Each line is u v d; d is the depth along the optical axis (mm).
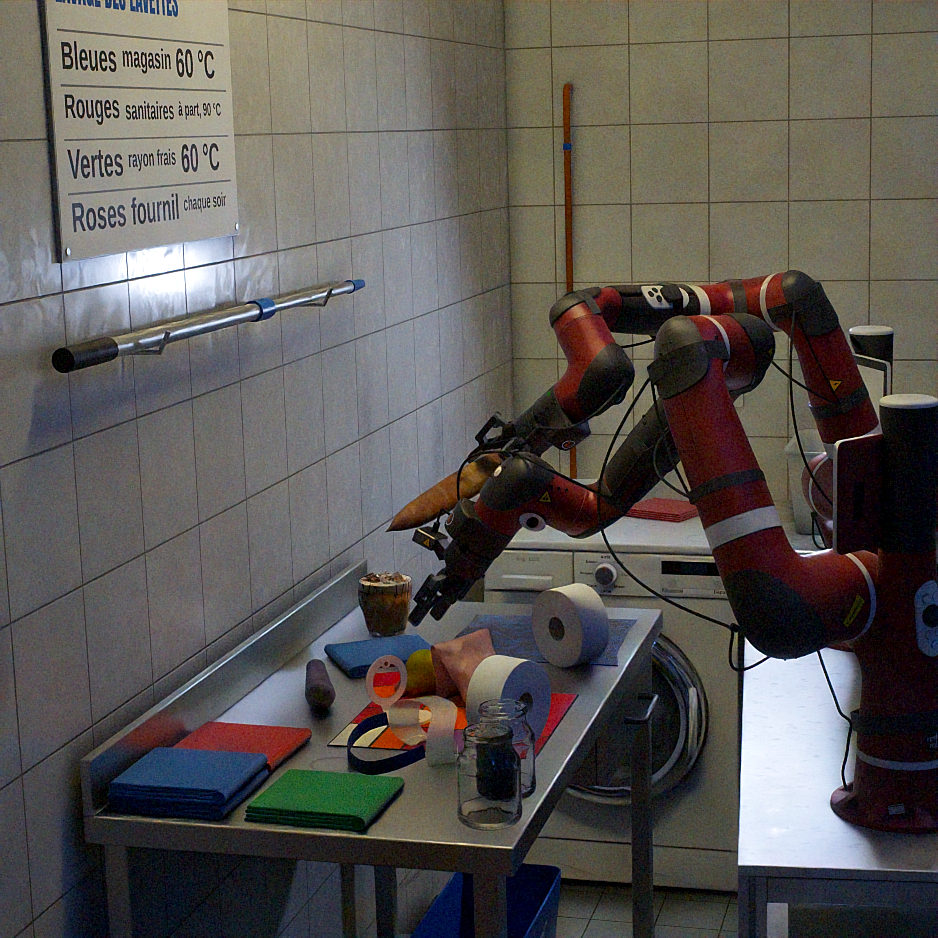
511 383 4885
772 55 4583
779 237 4659
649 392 4817
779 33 4569
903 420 2580
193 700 2813
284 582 3277
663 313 3207
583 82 4715
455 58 4295
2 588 2314
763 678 3372
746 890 2533
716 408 2618
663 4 4629
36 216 2380
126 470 2650
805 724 3108
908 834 2617
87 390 2528
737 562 2581
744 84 4613
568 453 4903
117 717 2637
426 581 2998
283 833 2426
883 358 3474
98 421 2562
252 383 3112
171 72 2755
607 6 4665
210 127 2900
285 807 2455
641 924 3559
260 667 3079
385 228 3805
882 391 3409
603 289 3145
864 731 2676
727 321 2724
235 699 2976
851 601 2611
